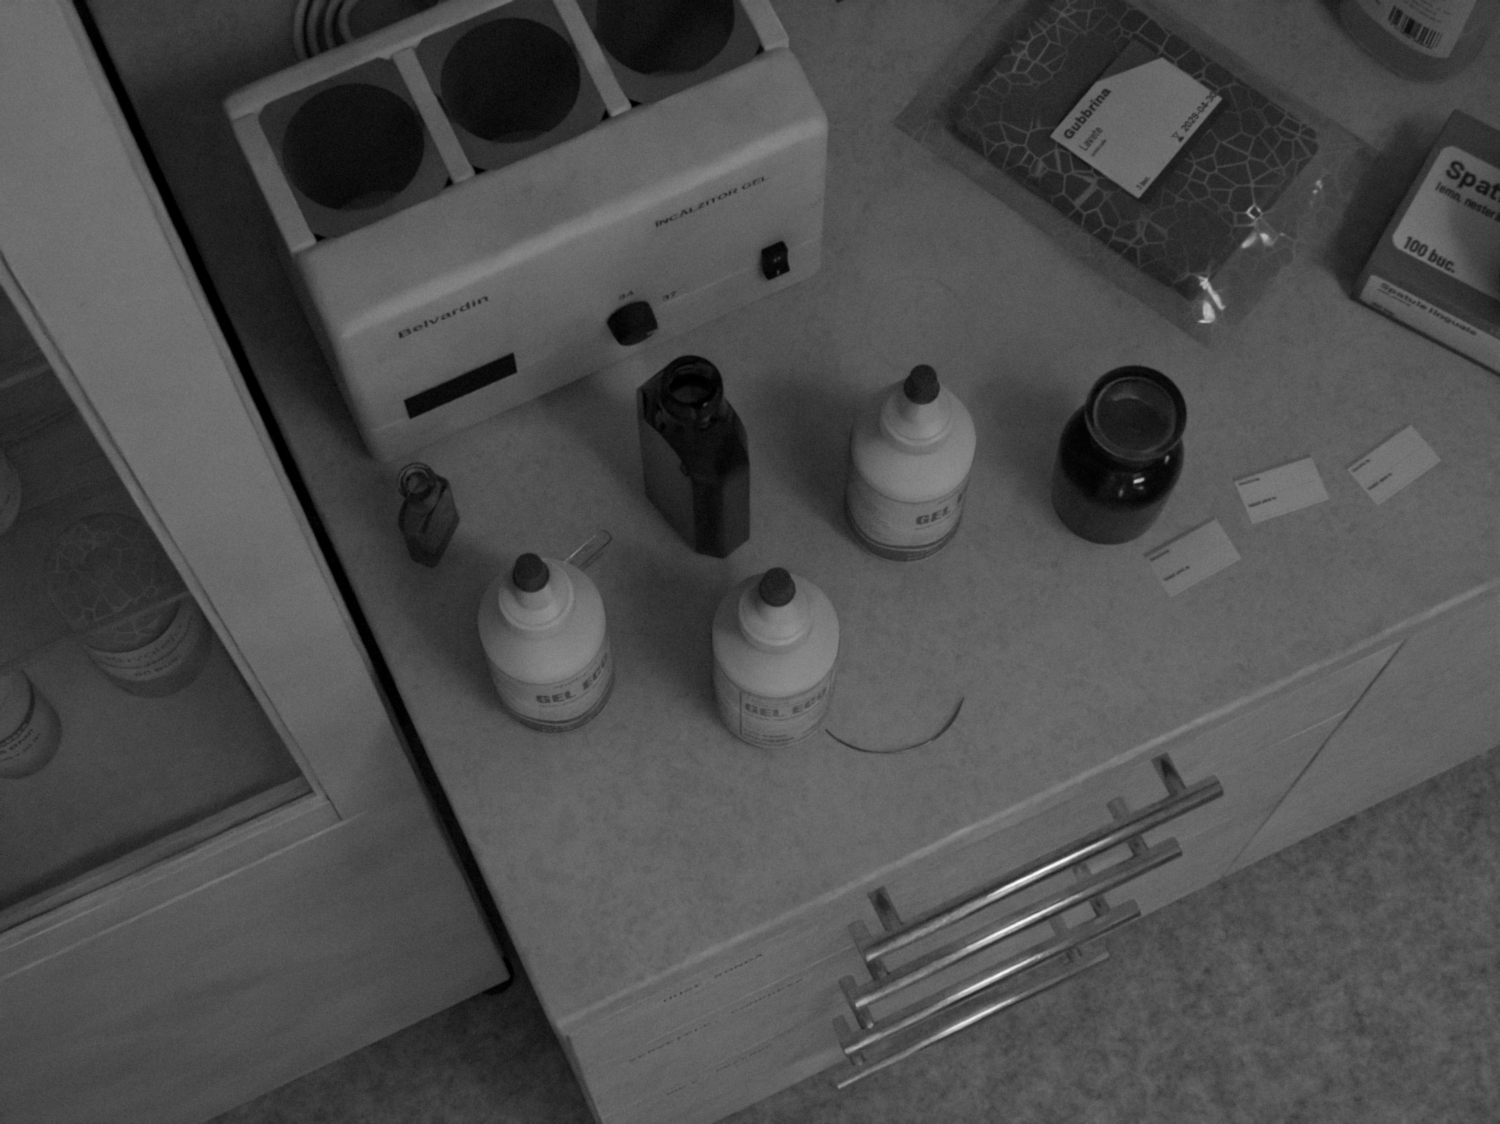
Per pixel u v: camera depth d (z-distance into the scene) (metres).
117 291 0.845
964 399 1.357
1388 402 1.356
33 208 0.780
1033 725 1.306
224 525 1.043
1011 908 1.741
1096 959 1.835
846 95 1.410
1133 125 1.373
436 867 1.643
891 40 1.419
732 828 1.291
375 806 1.476
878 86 1.411
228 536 1.054
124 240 0.819
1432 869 2.197
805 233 1.313
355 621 2.266
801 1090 2.145
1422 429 1.351
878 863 1.285
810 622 1.183
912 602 1.325
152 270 0.843
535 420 1.355
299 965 1.707
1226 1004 2.165
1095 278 1.377
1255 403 1.356
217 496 1.016
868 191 1.393
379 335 1.204
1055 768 1.299
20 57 0.712
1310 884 2.194
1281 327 1.368
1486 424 1.352
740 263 1.311
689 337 1.368
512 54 1.265
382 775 1.425
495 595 1.213
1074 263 1.380
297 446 1.352
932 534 1.291
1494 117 1.404
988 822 1.292
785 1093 2.145
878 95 1.410
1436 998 2.165
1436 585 1.326
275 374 1.363
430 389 1.278
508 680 1.227
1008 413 1.355
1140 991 2.168
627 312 1.290
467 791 1.297
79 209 0.792
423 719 1.308
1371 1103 2.140
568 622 1.195
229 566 1.081
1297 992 2.167
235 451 0.988
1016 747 1.302
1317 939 2.180
